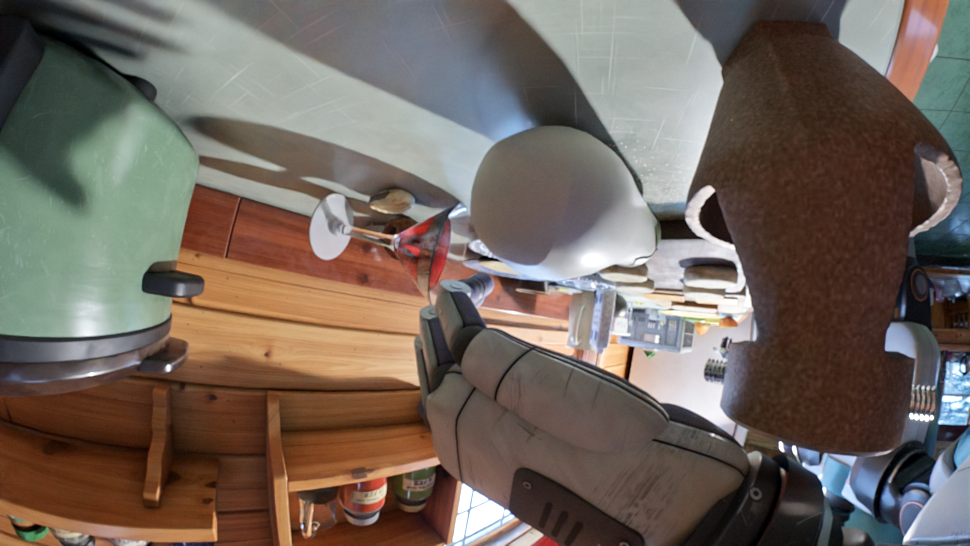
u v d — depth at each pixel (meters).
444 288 0.114
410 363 0.592
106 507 0.102
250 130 0.157
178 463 0.247
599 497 0.056
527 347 0.080
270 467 0.286
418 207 0.306
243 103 0.125
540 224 0.100
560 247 0.103
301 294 0.433
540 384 0.071
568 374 0.071
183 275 0.144
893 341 0.178
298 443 0.366
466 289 0.119
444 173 0.211
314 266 0.431
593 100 0.108
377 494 0.392
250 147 0.184
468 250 0.513
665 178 0.154
